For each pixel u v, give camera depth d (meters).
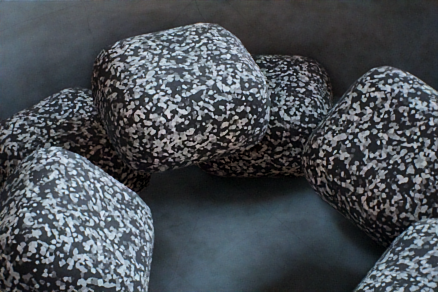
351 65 0.415
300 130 0.366
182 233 0.368
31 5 0.390
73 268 0.288
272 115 0.367
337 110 0.330
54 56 0.401
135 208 0.315
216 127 0.330
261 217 0.373
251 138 0.338
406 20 0.400
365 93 0.326
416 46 0.402
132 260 0.301
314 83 0.379
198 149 0.332
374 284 0.270
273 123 0.367
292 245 0.363
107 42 0.409
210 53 0.338
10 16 0.387
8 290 0.290
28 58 0.397
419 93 0.321
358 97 0.327
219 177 0.389
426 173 0.309
